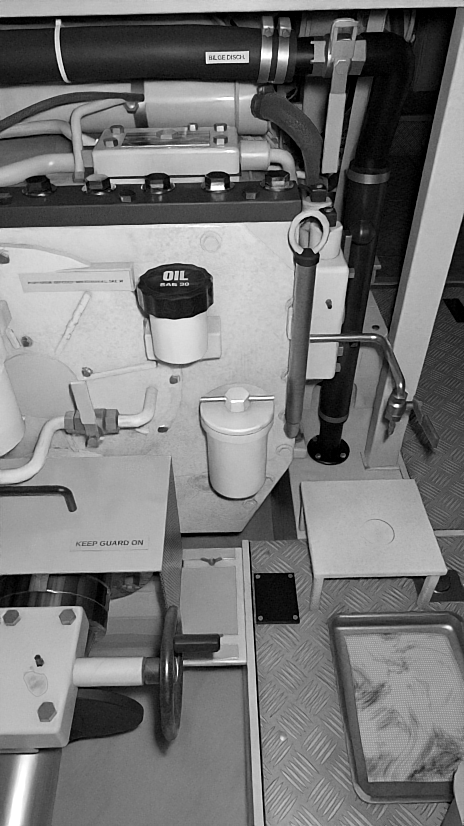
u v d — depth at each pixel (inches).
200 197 26.57
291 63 25.67
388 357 29.36
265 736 30.15
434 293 34.40
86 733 33.43
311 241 29.44
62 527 29.01
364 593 36.50
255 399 29.72
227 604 35.91
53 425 29.75
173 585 32.42
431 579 33.30
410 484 37.34
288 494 45.36
